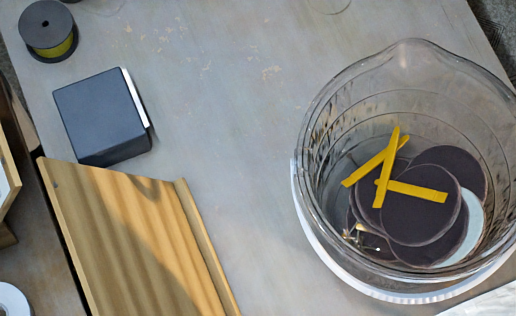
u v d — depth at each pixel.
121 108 1.586
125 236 1.404
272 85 1.675
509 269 1.566
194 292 1.488
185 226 1.569
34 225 1.542
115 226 1.395
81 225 1.325
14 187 1.254
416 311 1.548
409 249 1.485
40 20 1.659
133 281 1.363
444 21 1.708
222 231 1.595
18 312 1.460
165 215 1.533
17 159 1.577
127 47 1.703
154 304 1.378
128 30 1.713
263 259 1.579
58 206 1.305
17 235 1.537
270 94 1.670
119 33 1.712
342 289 1.561
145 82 1.681
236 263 1.578
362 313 1.548
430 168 1.516
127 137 1.570
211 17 1.718
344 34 1.703
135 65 1.692
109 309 1.282
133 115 1.582
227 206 1.608
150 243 1.452
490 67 1.678
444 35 1.699
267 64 1.688
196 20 1.717
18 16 1.726
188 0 1.730
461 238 1.443
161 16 1.721
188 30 1.711
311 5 1.722
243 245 1.587
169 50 1.700
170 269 1.463
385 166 1.554
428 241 1.464
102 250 1.337
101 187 1.416
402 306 1.551
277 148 1.639
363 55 1.690
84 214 1.345
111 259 1.345
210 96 1.671
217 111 1.662
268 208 1.606
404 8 1.717
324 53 1.693
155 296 1.391
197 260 1.546
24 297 1.467
